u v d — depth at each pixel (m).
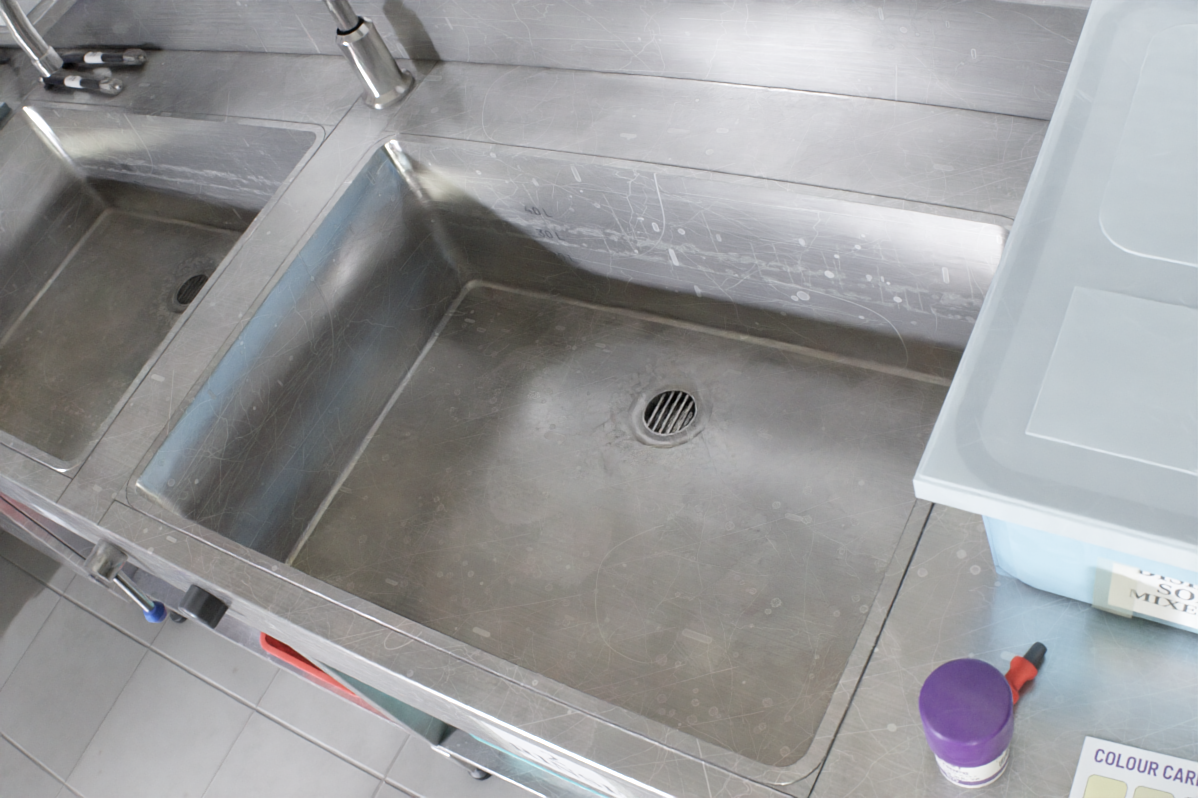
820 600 0.948
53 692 2.040
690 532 1.027
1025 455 0.550
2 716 2.048
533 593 1.045
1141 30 0.688
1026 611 0.661
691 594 0.991
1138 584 0.587
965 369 0.590
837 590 0.948
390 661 0.789
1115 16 0.702
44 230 1.601
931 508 0.722
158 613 1.125
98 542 1.062
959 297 0.923
